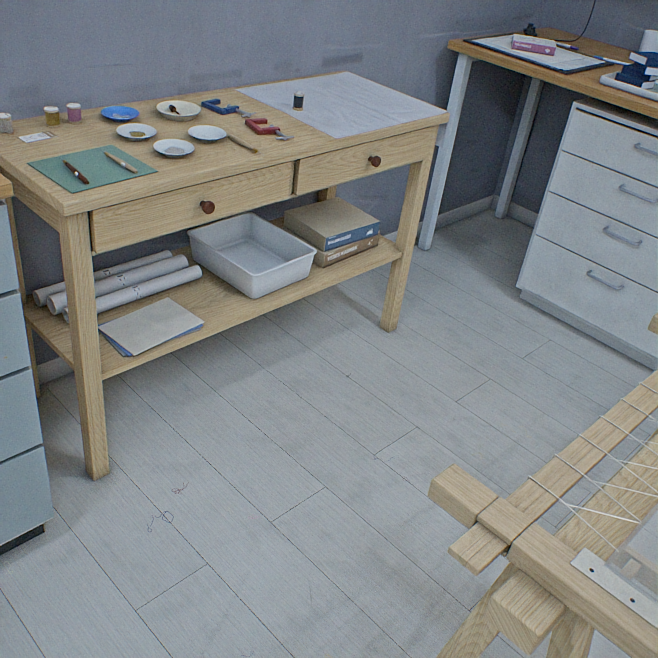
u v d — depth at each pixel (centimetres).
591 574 74.1
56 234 187.9
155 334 178.6
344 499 185.2
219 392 213.9
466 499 80.7
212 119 180.5
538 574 75.4
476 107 298.6
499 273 295.3
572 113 236.5
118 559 162.7
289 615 156.2
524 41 248.6
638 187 227.3
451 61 271.3
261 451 195.9
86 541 165.6
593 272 248.3
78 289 148.3
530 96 308.2
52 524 168.3
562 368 244.9
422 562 171.8
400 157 202.5
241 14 195.1
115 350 173.4
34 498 150.6
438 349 245.5
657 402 101.6
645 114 215.6
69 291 150.1
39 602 151.8
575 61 247.3
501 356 246.5
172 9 180.0
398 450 202.5
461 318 263.5
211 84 199.3
